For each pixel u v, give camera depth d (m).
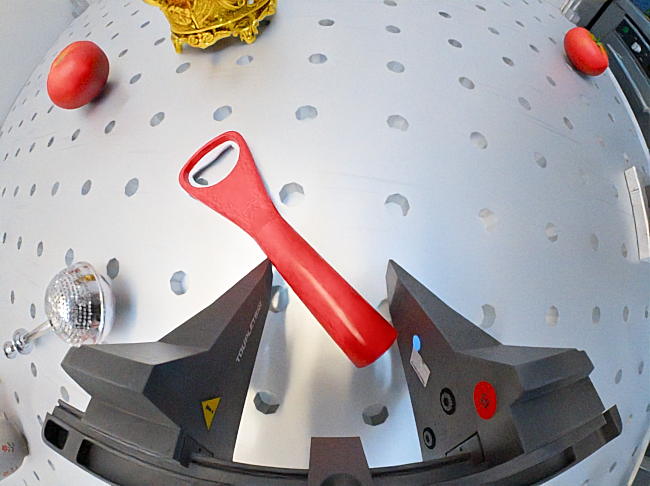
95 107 0.148
